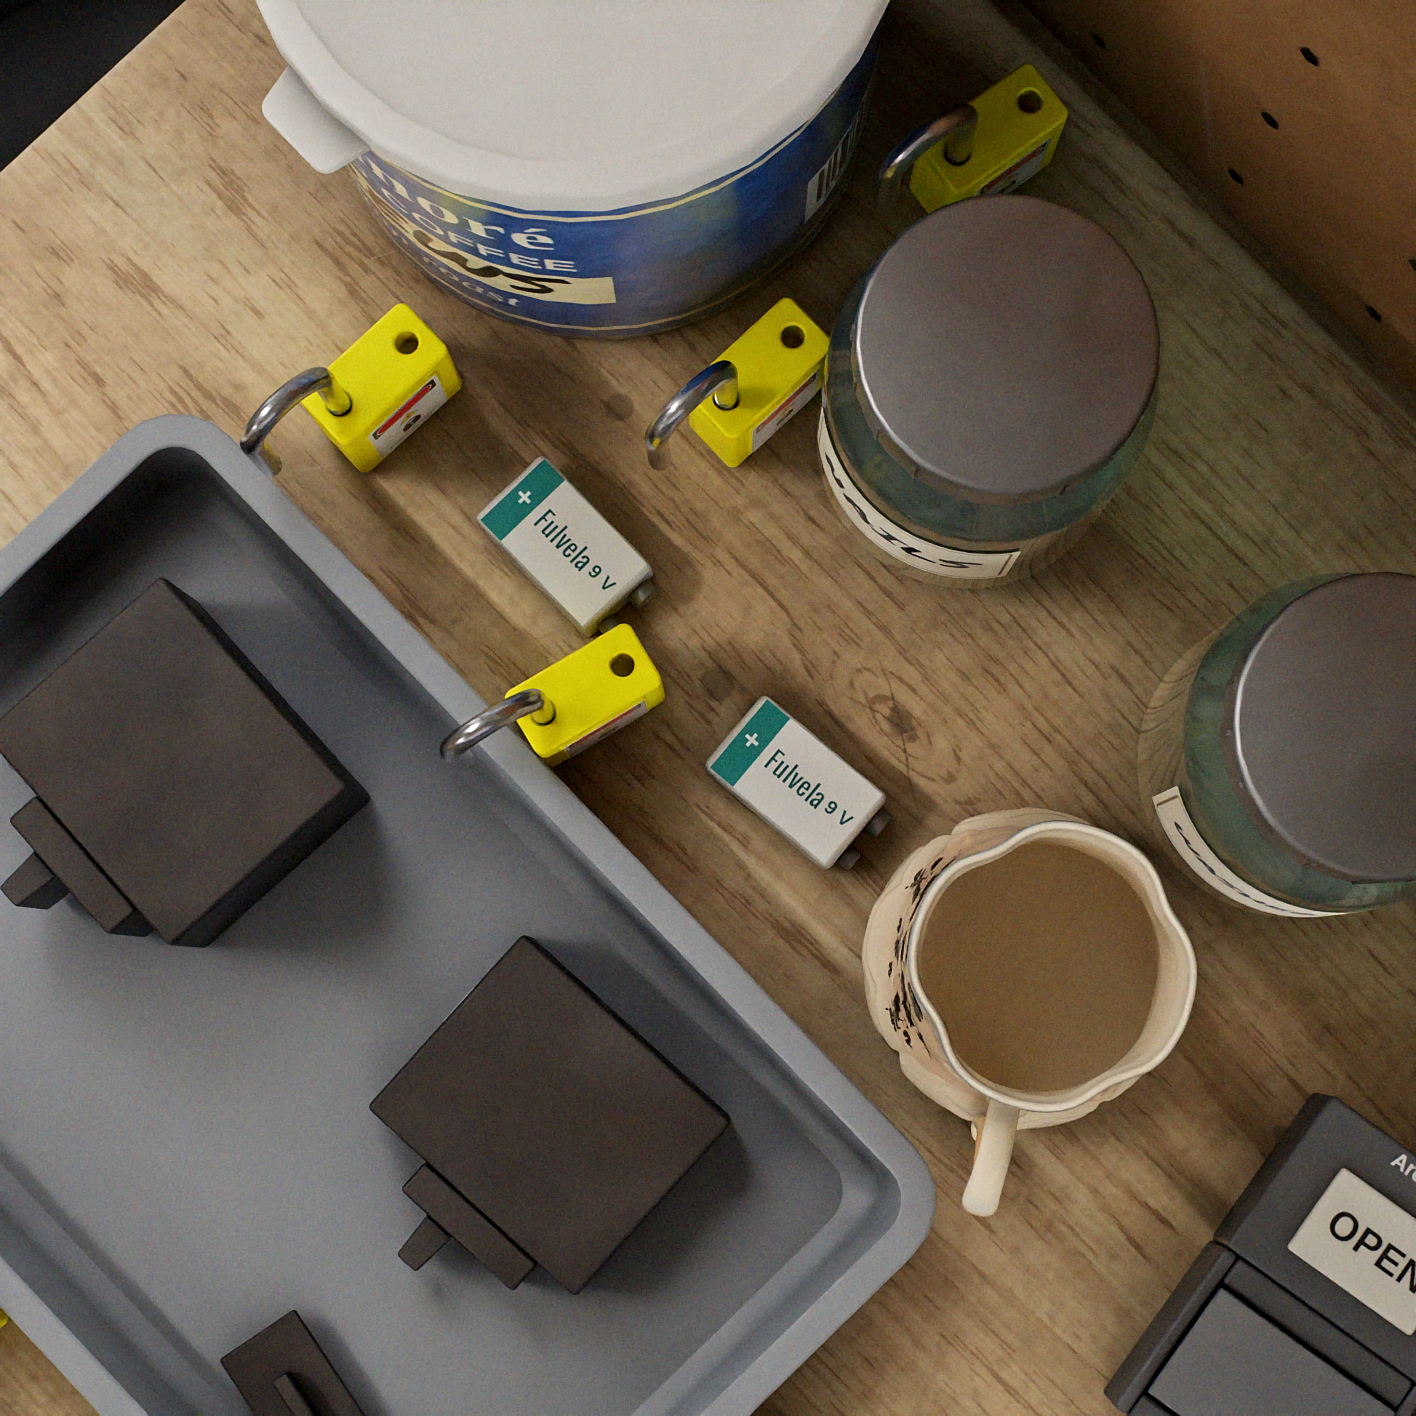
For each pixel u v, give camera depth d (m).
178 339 0.824
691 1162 0.774
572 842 0.778
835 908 0.808
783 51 0.666
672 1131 0.774
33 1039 0.801
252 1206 0.797
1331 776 0.680
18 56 1.753
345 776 0.775
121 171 0.829
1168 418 0.822
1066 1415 0.795
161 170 0.829
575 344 0.824
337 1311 0.794
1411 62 0.630
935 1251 0.799
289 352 0.824
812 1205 0.797
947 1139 0.802
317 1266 0.795
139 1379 0.775
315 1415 0.777
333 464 0.821
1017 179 0.812
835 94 0.696
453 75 0.665
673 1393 0.790
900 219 0.827
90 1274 0.794
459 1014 0.778
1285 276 0.825
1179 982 0.720
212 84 0.831
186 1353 0.793
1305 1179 0.774
